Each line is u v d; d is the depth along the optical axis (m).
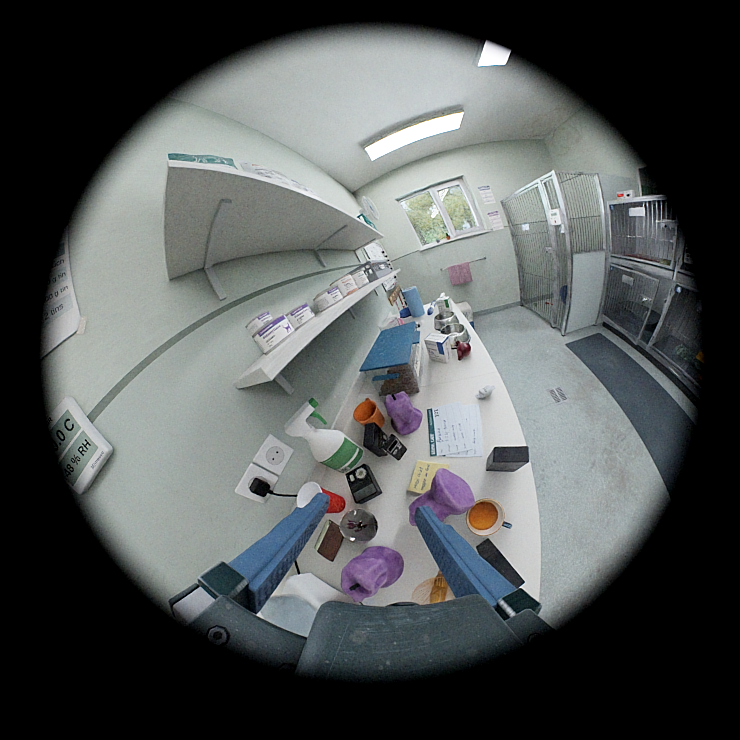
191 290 0.145
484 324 1.894
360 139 0.460
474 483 0.175
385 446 0.265
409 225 1.701
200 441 0.125
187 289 0.136
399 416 0.327
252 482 0.171
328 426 0.438
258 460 0.210
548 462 0.355
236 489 0.138
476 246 1.504
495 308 1.949
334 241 0.581
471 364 0.437
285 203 0.180
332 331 0.571
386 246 1.949
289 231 0.300
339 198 0.955
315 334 0.176
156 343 0.082
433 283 2.114
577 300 0.551
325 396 0.465
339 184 1.077
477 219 1.270
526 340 1.195
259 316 0.232
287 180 0.219
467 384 0.387
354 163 0.808
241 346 0.258
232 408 0.209
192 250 0.102
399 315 1.215
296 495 0.225
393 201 1.441
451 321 0.662
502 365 1.200
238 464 0.173
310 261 0.518
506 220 1.038
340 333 0.614
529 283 1.427
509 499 0.109
